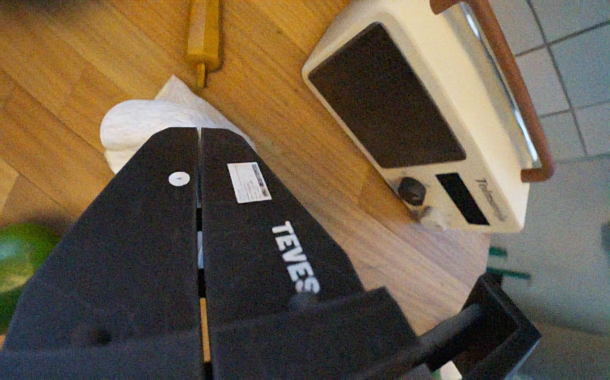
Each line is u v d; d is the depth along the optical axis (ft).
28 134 0.467
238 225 0.209
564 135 1.207
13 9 0.454
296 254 0.204
